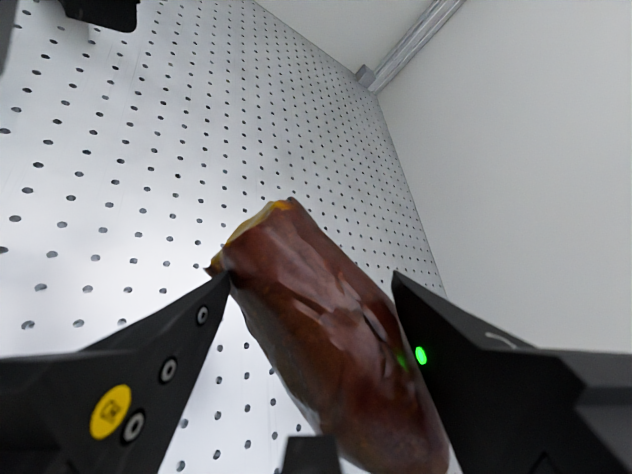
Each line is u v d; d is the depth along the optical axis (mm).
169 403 82
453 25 603
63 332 180
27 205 198
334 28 636
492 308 448
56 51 262
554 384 51
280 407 243
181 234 257
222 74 399
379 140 648
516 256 433
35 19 263
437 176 573
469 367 74
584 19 412
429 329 93
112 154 251
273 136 408
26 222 193
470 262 489
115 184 249
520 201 441
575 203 385
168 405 81
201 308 96
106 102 270
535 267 410
